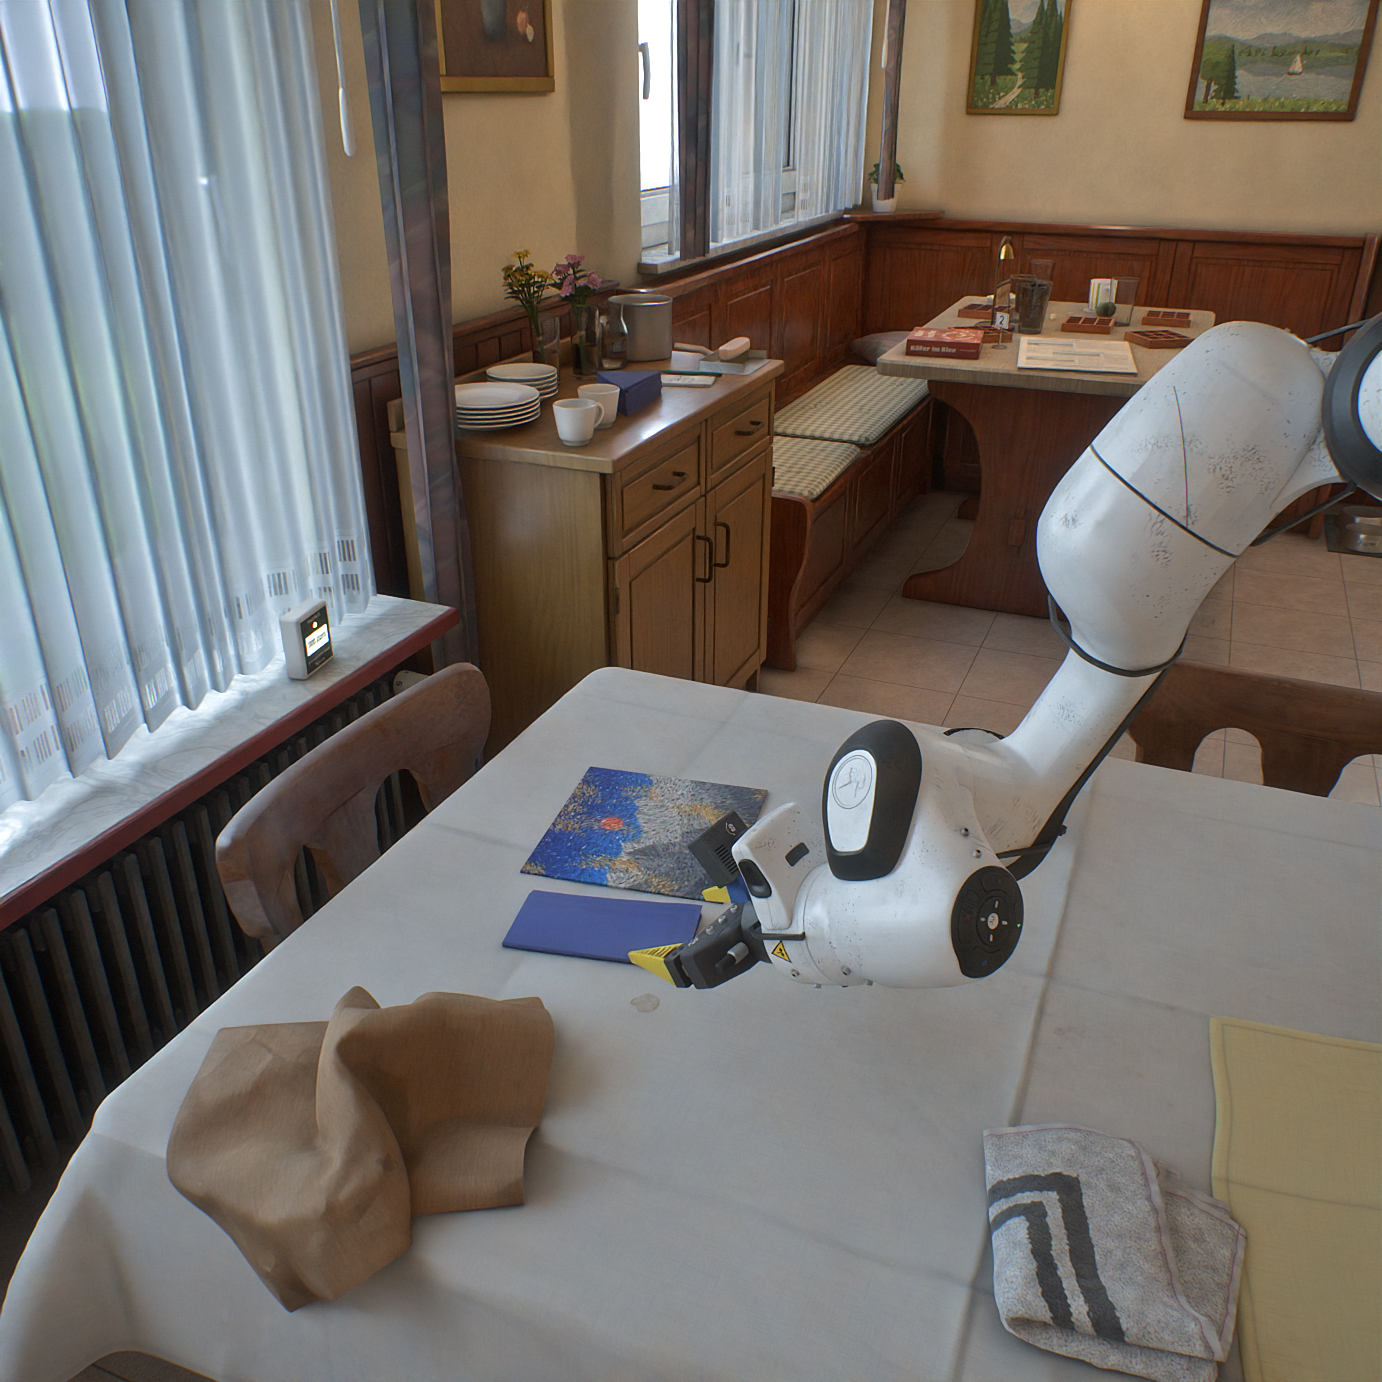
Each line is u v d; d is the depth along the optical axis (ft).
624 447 7.191
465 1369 2.729
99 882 5.341
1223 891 3.864
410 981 3.460
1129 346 11.761
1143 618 2.406
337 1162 2.721
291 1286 2.765
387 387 7.575
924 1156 2.903
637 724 4.851
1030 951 3.591
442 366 7.029
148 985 5.778
